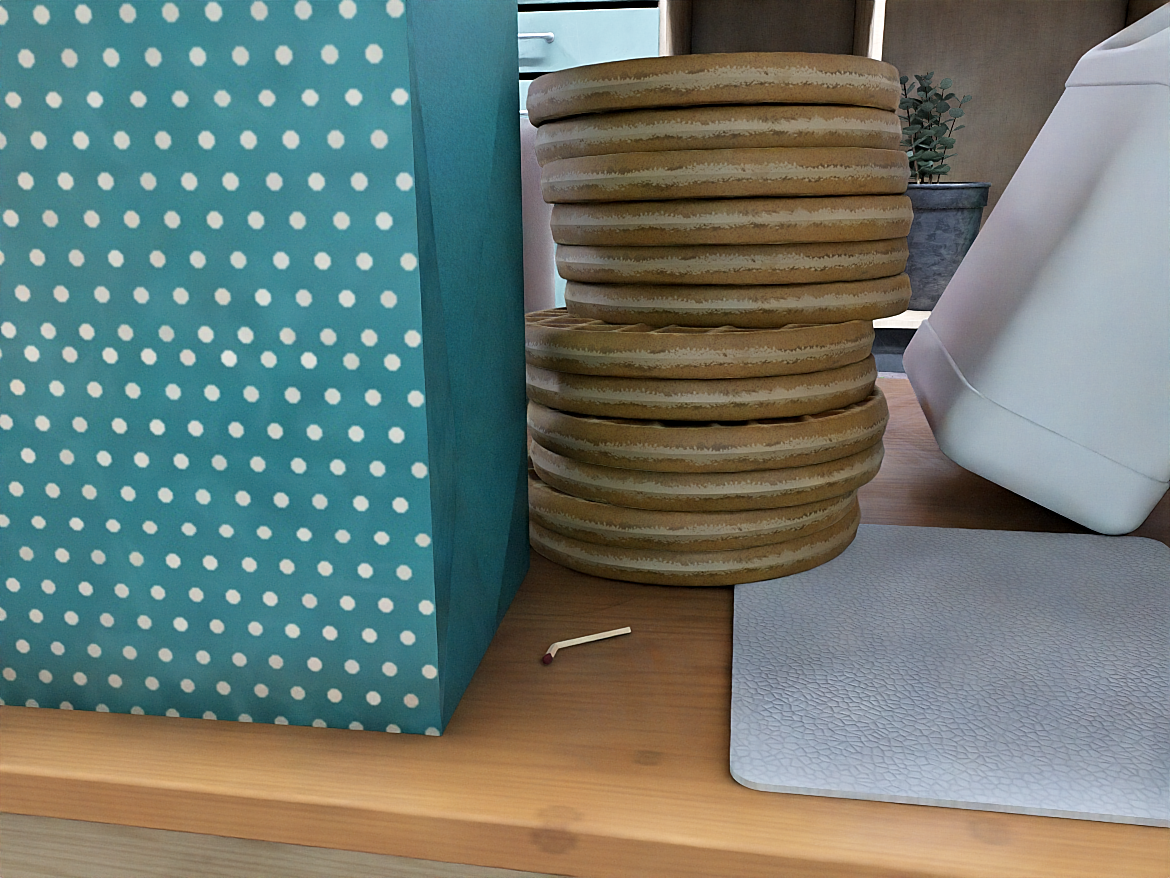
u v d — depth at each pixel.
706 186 0.417
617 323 0.476
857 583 0.460
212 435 0.328
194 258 0.314
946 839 0.292
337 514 0.329
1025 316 0.495
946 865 0.281
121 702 0.360
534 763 0.329
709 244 0.430
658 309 0.459
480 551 0.411
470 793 0.314
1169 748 0.332
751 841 0.291
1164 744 0.334
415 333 0.310
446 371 0.383
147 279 0.318
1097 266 0.474
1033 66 2.491
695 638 0.414
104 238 0.316
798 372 0.433
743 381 0.431
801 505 0.455
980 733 0.340
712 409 0.432
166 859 0.356
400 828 0.309
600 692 0.372
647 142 0.427
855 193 0.432
